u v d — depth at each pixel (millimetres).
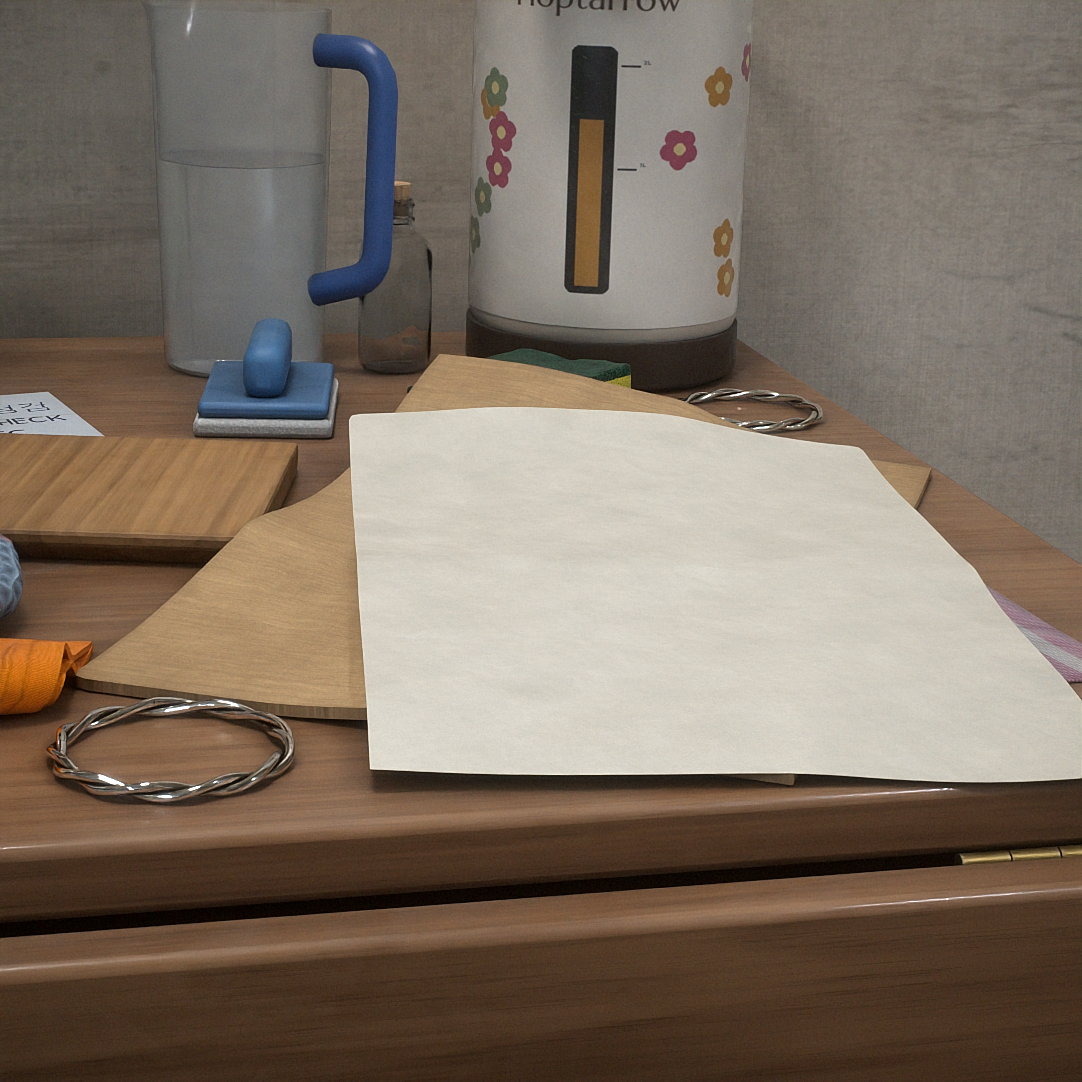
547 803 662
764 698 736
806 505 963
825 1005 666
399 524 912
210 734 706
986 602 850
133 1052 618
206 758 687
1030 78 1401
